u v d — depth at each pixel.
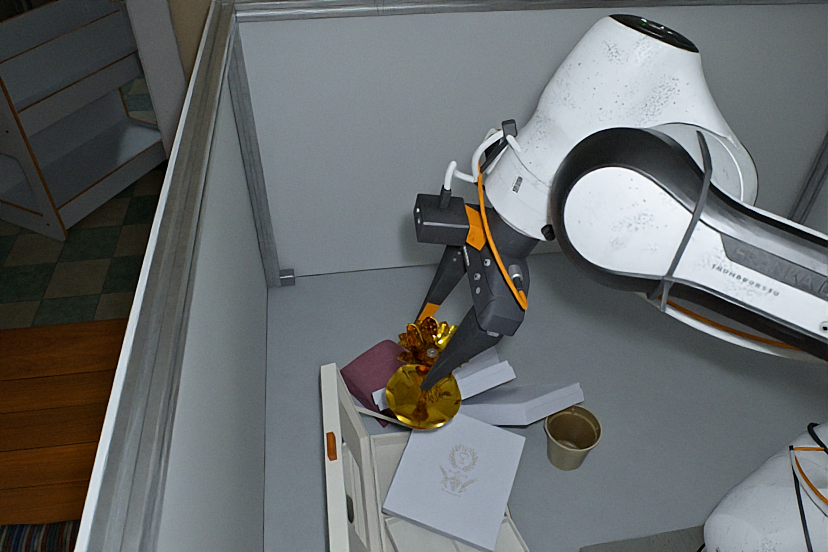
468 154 1.279
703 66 1.230
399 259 1.433
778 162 1.424
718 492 1.030
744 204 0.352
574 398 1.025
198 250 0.568
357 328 1.300
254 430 0.991
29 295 2.473
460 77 1.166
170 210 0.570
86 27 2.762
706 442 1.104
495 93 1.199
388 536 0.916
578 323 1.320
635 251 0.367
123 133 3.273
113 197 2.988
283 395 1.169
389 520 0.891
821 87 1.306
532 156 0.489
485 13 1.094
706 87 0.437
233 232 0.978
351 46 1.095
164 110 1.729
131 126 3.330
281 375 1.205
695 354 1.259
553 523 0.989
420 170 1.286
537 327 1.310
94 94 2.645
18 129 2.350
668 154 0.355
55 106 2.488
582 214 0.377
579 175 0.377
